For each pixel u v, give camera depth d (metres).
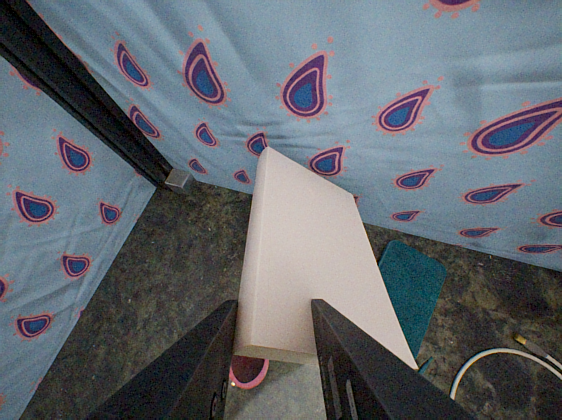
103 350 0.340
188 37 0.181
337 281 0.164
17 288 0.272
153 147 0.373
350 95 0.186
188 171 0.429
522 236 0.297
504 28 0.122
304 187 0.225
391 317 0.173
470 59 0.140
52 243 0.296
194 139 0.319
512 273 0.356
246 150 0.305
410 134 0.203
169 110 0.275
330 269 0.168
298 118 0.225
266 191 0.183
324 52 0.161
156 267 0.388
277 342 0.110
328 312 0.108
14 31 0.192
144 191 0.428
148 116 0.301
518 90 0.147
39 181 0.266
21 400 0.308
